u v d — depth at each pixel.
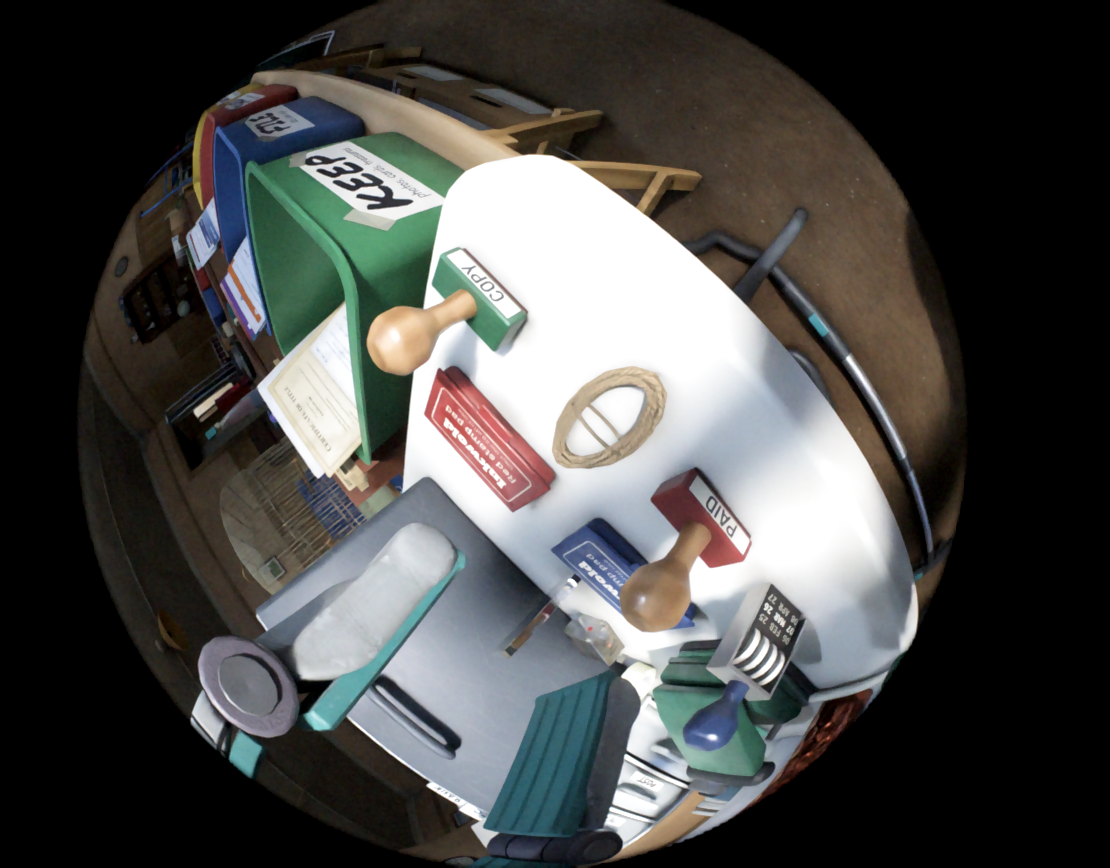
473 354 0.253
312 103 0.437
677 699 0.233
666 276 0.143
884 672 0.114
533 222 0.161
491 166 0.158
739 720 0.180
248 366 1.027
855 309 0.581
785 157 0.504
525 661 0.391
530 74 0.721
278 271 0.489
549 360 0.208
